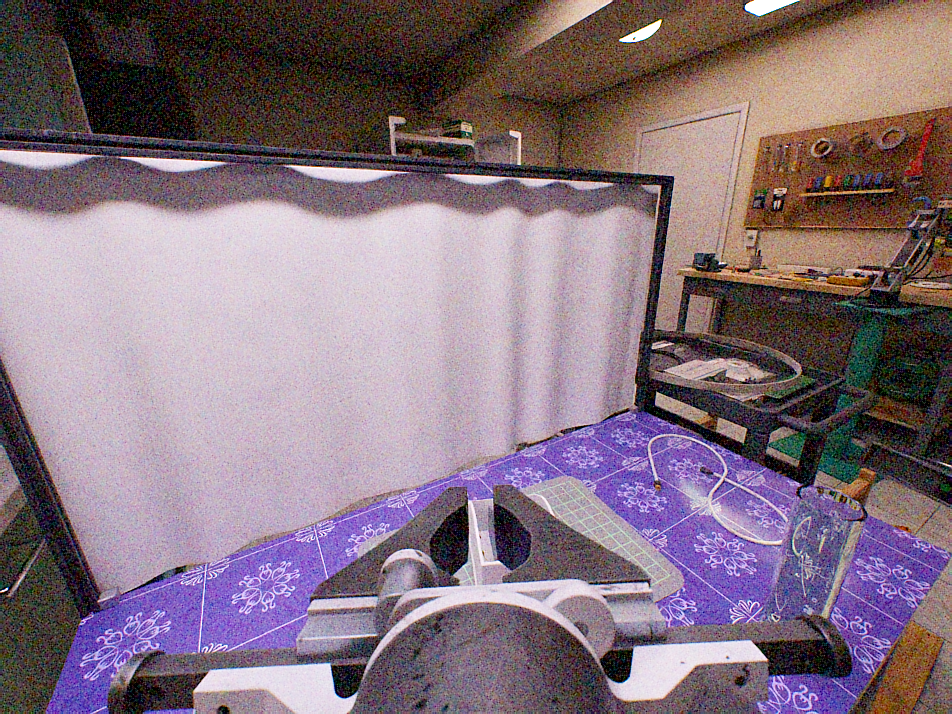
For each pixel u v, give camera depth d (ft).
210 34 8.884
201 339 1.849
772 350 4.223
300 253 1.953
